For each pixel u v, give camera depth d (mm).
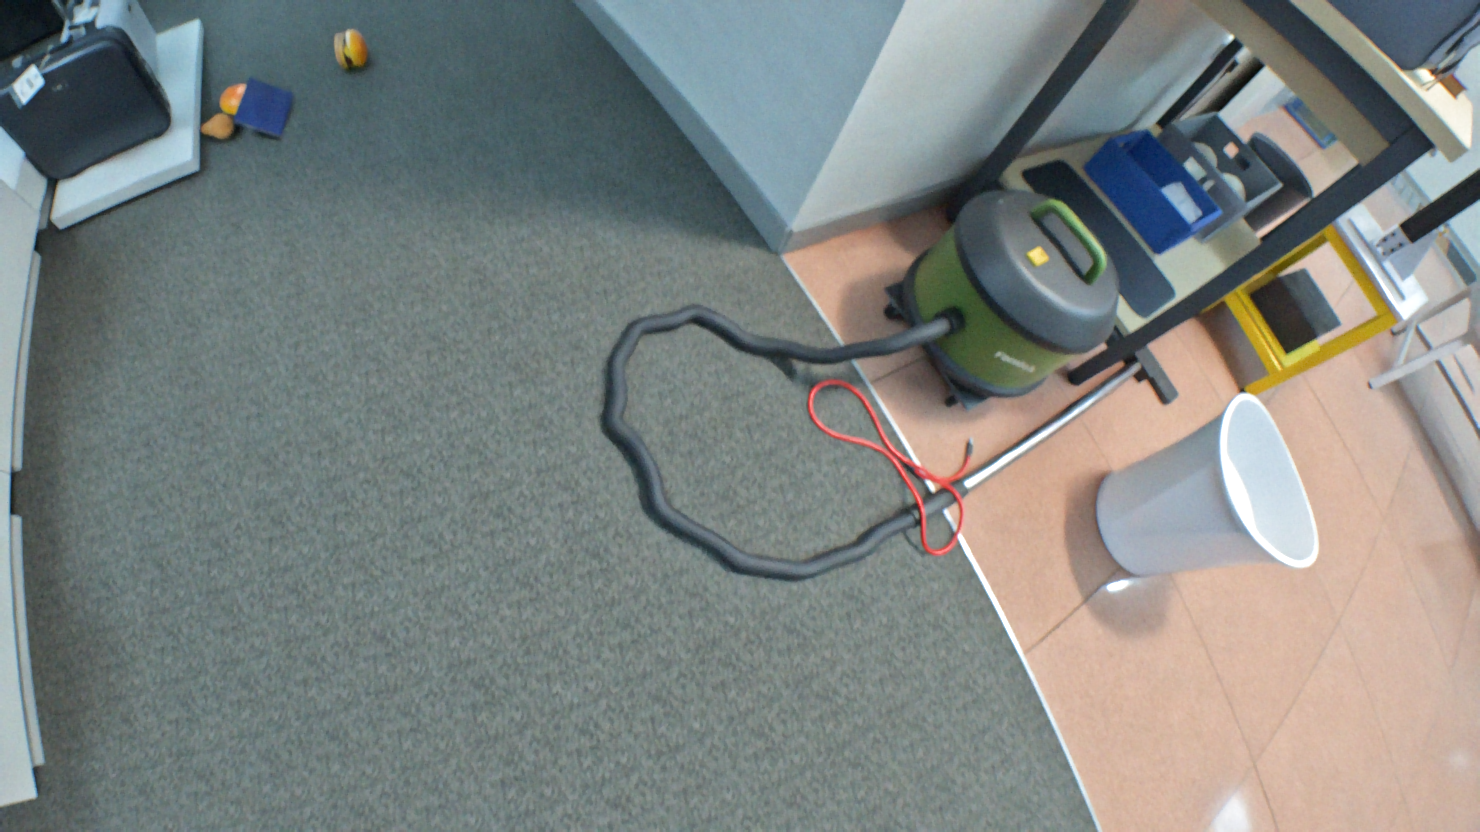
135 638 786
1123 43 880
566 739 760
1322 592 805
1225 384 1057
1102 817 664
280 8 1602
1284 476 649
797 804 715
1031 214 790
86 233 1166
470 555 876
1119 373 1019
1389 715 644
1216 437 641
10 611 708
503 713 774
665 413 991
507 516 906
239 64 1456
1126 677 771
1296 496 621
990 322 805
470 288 1098
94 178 1172
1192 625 803
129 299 1079
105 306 1070
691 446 965
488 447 956
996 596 849
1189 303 733
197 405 975
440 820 702
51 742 692
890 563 878
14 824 620
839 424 988
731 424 984
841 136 864
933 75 793
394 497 914
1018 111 996
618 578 866
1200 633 794
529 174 1238
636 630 832
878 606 847
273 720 750
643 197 1215
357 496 912
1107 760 708
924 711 770
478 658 808
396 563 867
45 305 1071
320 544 874
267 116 1284
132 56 1018
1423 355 882
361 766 730
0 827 612
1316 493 919
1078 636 811
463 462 944
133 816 660
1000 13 696
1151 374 1015
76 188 1158
